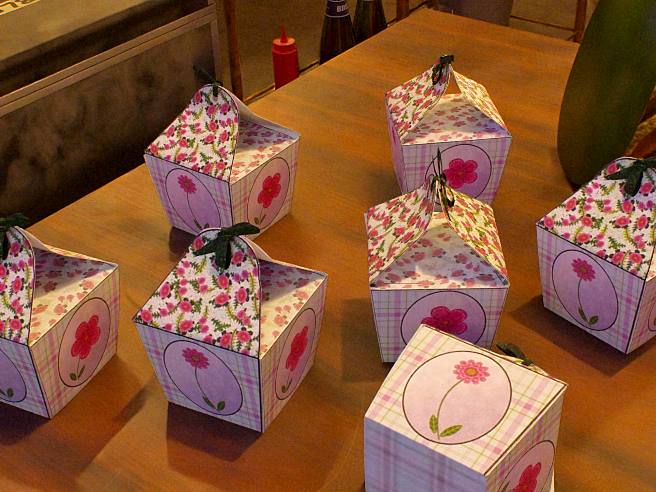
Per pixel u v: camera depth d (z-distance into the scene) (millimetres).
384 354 536
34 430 506
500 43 911
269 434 498
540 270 562
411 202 531
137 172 730
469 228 514
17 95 1702
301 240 646
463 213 523
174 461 484
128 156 1973
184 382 500
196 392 501
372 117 793
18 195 1780
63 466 484
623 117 622
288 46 1924
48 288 511
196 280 480
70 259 531
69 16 1815
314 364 542
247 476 474
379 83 847
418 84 662
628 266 504
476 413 407
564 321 566
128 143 1961
